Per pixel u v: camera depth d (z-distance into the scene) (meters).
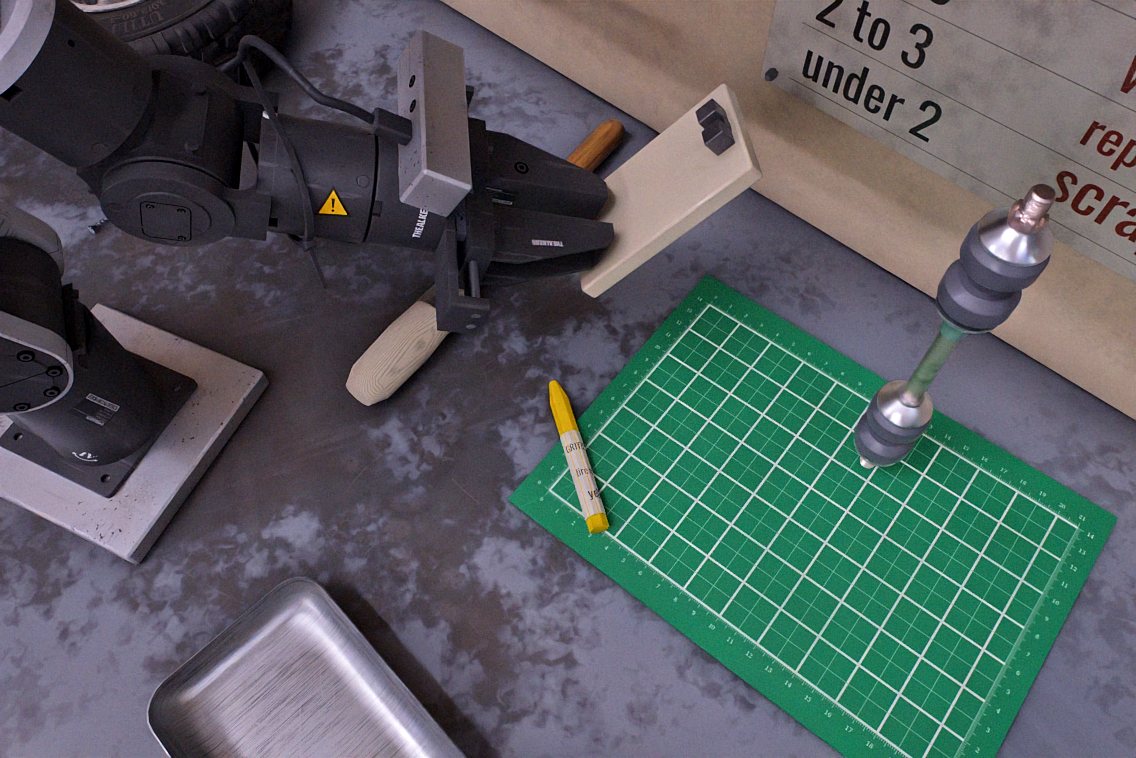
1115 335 0.531
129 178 0.381
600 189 0.494
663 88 0.662
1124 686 0.486
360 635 0.482
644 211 0.486
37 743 0.482
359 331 0.615
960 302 0.385
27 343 0.423
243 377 0.579
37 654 0.507
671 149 0.489
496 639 0.506
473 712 0.486
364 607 0.517
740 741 0.476
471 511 0.546
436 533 0.539
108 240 0.660
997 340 0.601
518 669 0.497
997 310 0.382
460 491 0.553
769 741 0.476
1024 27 0.442
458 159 0.396
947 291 0.390
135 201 0.394
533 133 0.708
